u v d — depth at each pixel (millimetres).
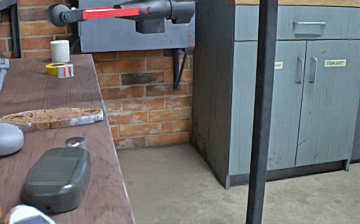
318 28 1810
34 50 2131
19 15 2056
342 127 2015
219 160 2039
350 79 1938
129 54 2265
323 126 1982
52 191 430
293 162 2004
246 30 1729
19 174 522
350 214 1740
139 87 2338
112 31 1939
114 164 555
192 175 2120
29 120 680
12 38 2083
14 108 783
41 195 428
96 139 638
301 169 2096
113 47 1964
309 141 1989
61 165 486
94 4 1879
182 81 2389
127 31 1956
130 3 780
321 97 1927
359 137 2162
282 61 1816
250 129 1884
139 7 775
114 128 2377
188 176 2110
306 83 1882
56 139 637
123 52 2253
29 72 1073
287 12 1749
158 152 2391
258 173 1143
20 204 453
